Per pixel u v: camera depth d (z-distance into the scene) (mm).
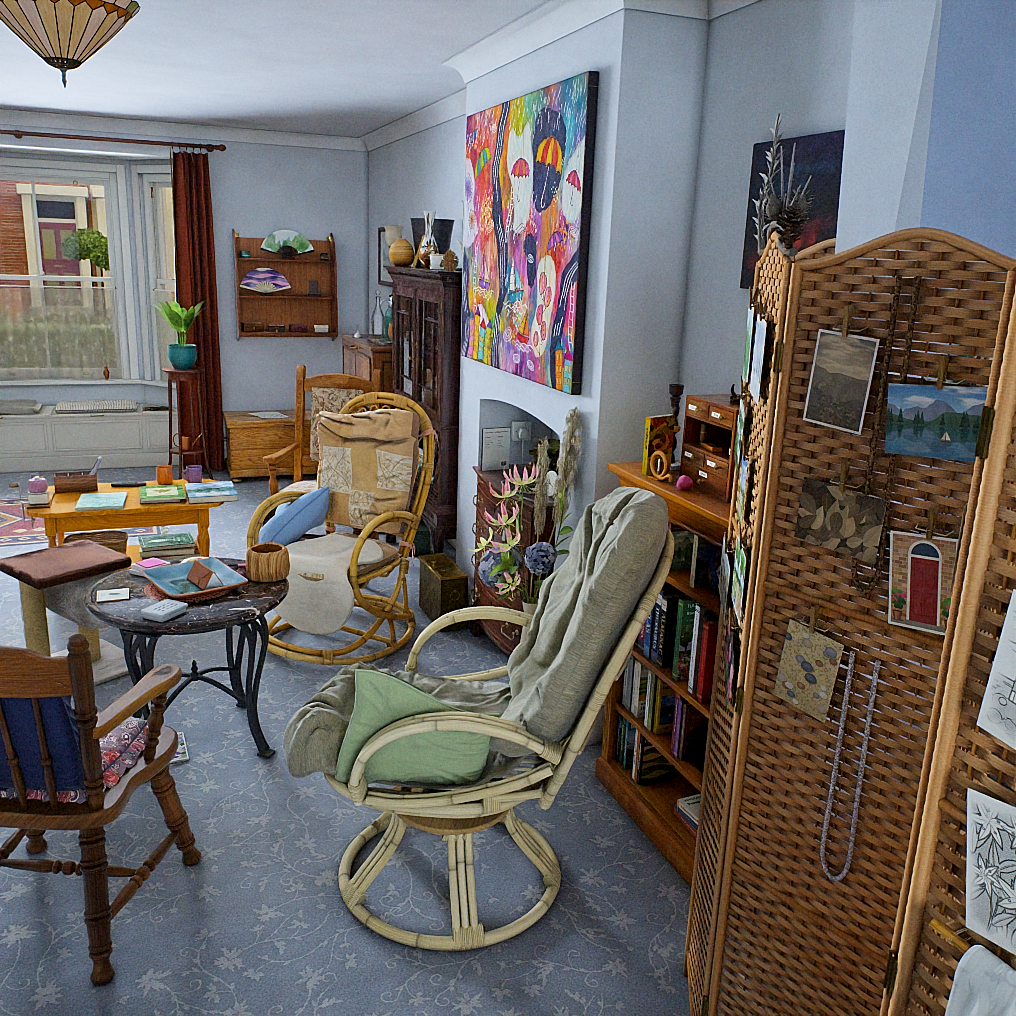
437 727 2165
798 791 1647
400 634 4386
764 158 2657
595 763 3333
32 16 2749
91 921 2243
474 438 4366
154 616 2932
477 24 3462
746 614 1681
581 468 3295
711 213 2973
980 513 904
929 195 1703
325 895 2602
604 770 3180
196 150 6825
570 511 3404
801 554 1569
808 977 1681
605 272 3034
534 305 3502
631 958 2411
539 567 3124
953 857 974
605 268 3032
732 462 2500
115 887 2602
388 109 5653
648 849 2859
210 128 6771
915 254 1347
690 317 3124
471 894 2458
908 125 1686
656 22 2862
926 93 1653
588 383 3201
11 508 6153
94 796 2182
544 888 2665
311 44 3913
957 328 1316
